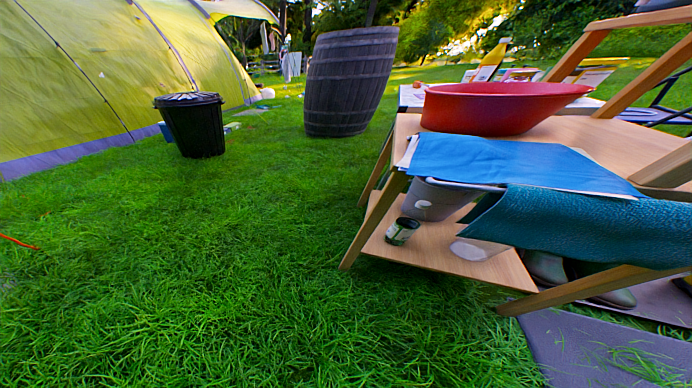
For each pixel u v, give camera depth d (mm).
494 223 345
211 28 3366
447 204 694
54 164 1900
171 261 846
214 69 3296
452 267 619
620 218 276
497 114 451
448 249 676
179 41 2826
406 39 12331
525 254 773
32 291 746
